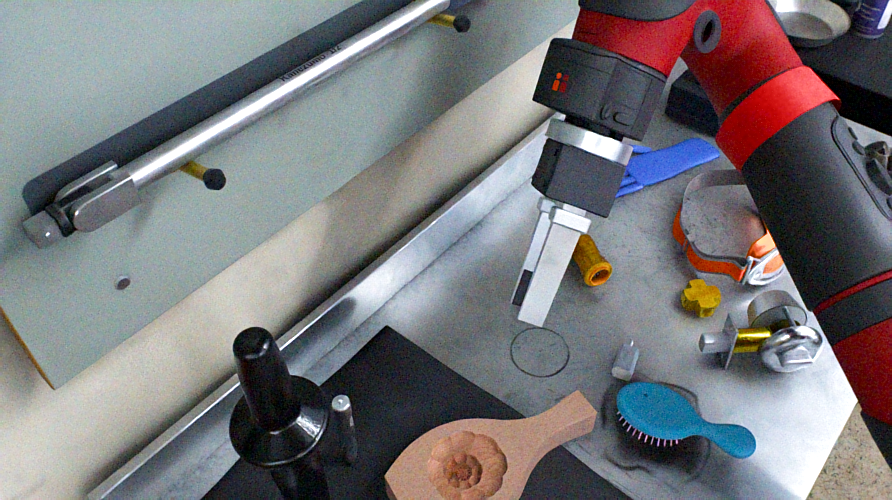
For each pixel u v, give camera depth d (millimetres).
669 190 953
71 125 430
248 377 463
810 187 582
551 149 607
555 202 614
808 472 686
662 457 696
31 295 461
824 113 603
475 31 707
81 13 405
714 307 800
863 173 579
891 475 1611
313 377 757
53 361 497
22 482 569
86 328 506
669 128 1042
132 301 527
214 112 507
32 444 560
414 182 808
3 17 375
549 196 581
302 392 527
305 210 631
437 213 836
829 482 1600
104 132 449
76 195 428
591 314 814
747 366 767
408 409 729
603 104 551
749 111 621
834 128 597
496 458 664
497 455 665
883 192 579
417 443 668
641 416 690
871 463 1630
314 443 509
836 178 577
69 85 419
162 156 457
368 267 780
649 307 820
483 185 877
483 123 866
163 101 472
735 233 899
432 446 666
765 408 732
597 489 671
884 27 1193
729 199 941
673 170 967
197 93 489
